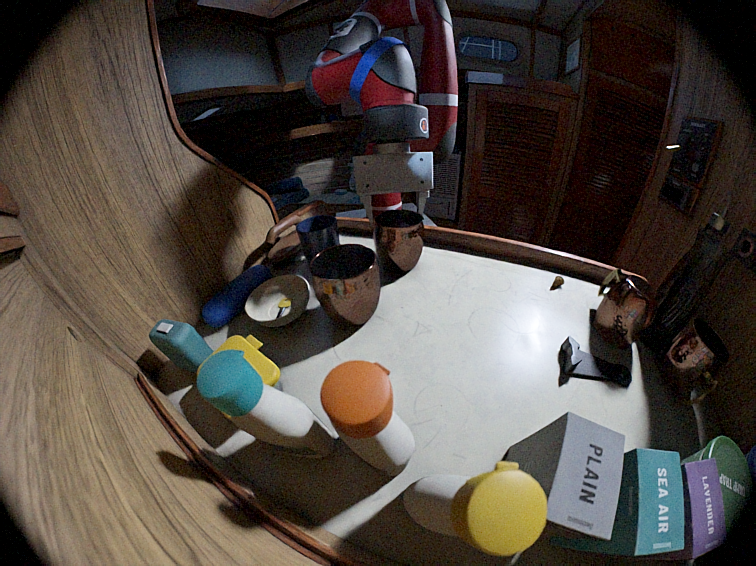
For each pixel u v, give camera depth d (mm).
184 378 264
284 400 139
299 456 191
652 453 68
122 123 137
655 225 309
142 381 205
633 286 200
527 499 52
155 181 216
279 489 168
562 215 1101
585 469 81
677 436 113
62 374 64
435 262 428
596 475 76
